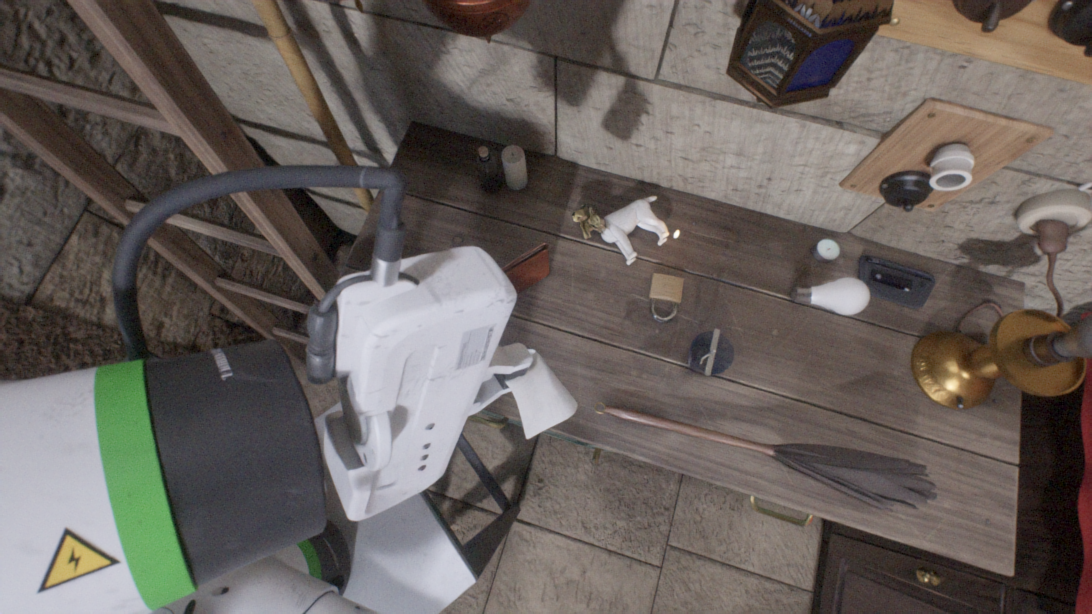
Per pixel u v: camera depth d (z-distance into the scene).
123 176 0.843
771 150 0.669
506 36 0.629
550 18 0.577
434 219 0.817
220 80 0.950
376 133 0.958
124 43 0.448
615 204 0.820
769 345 0.747
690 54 0.570
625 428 0.714
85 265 0.912
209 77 0.951
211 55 0.877
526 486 1.484
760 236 0.799
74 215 0.868
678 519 1.450
